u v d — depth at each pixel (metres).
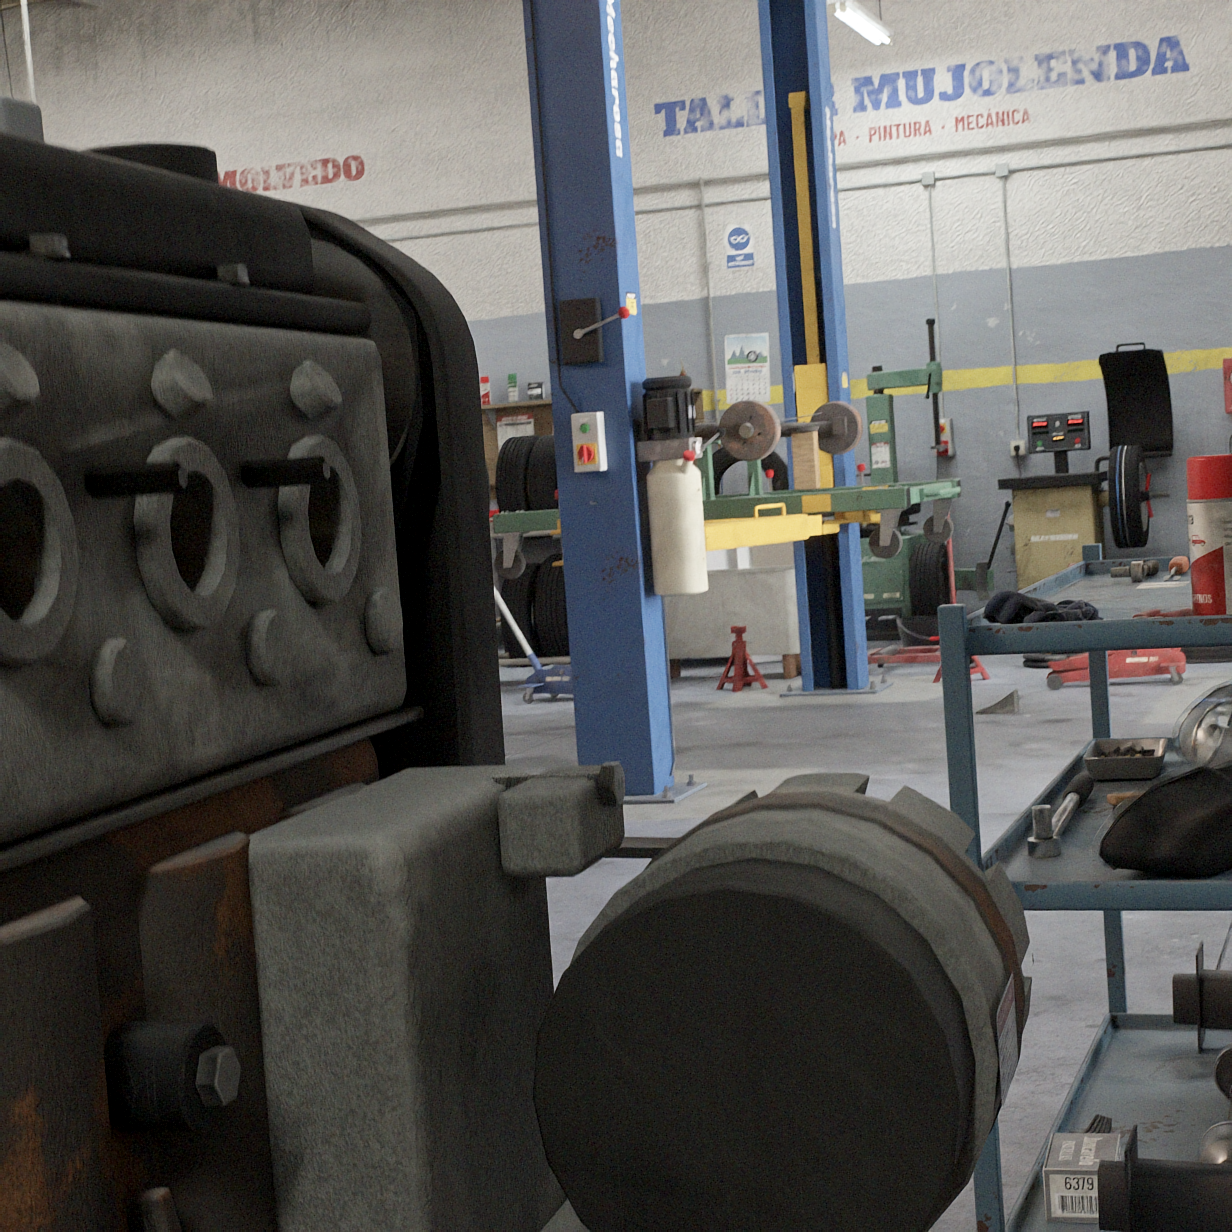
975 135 13.982
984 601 14.220
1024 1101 3.873
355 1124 0.608
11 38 16.208
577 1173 0.619
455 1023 0.637
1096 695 3.729
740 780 7.976
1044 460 14.017
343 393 0.710
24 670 0.515
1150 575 3.579
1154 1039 3.662
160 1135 0.576
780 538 8.249
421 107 15.199
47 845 0.518
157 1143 0.576
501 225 15.061
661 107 14.637
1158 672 10.063
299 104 15.498
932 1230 3.270
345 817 0.636
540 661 11.976
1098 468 13.762
